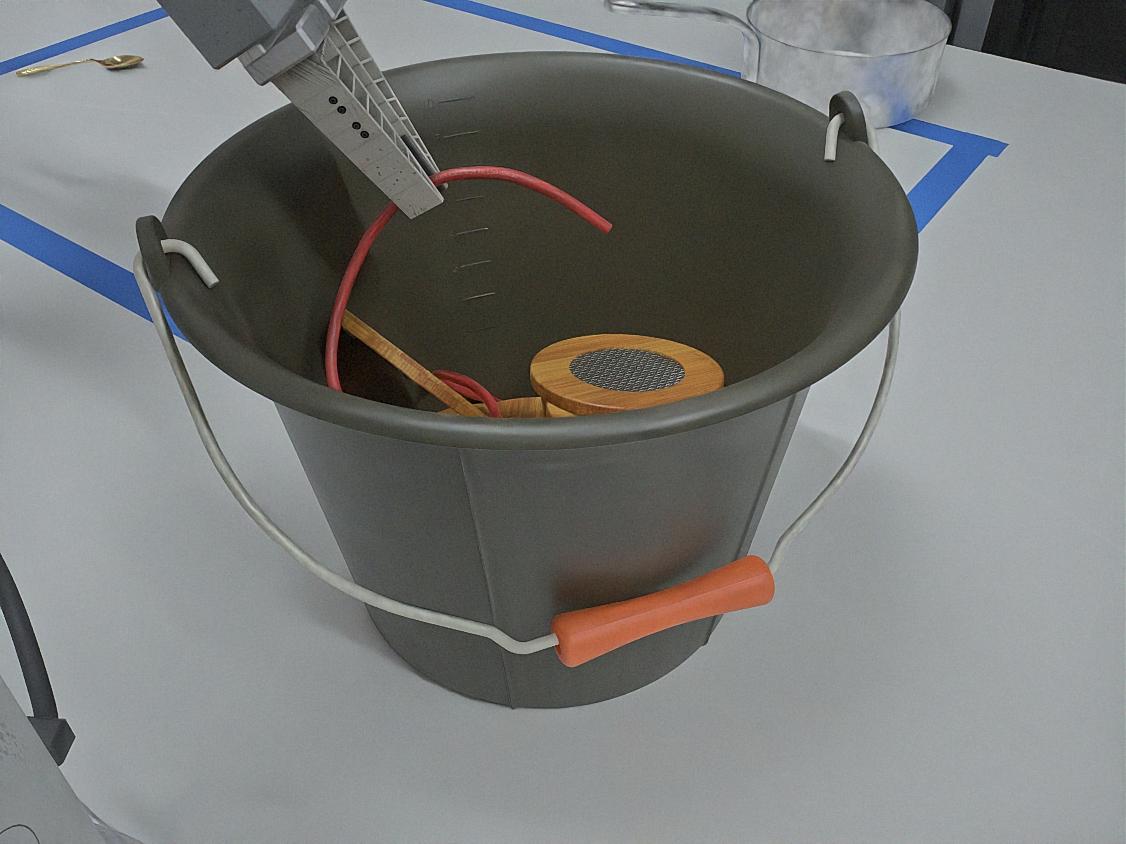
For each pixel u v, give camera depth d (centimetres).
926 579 58.5
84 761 50.4
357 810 48.3
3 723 28.9
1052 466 65.3
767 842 46.9
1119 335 75.7
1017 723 51.4
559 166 58.3
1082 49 155.7
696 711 52.1
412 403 62.9
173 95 109.7
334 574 41.2
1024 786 48.9
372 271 57.1
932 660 54.3
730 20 98.7
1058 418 68.8
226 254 44.8
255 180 48.7
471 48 118.8
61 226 89.2
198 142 101.2
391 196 47.0
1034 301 79.1
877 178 45.4
